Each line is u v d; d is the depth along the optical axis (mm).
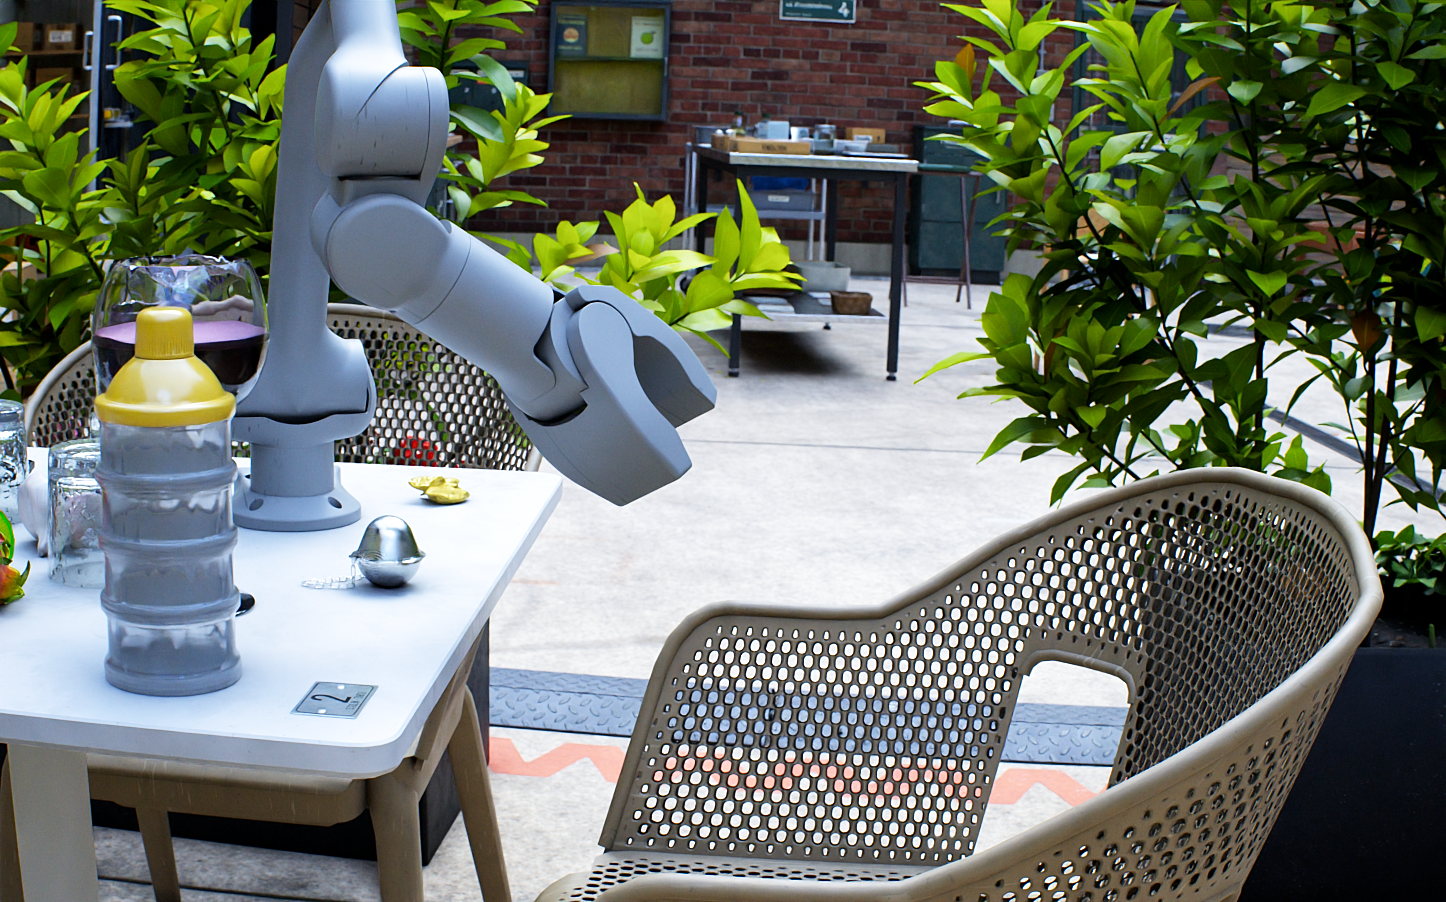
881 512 4889
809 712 1484
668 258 2353
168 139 2357
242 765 891
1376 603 976
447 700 1672
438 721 1668
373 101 993
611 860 1458
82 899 1276
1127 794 899
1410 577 2624
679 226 2531
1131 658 1409
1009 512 4944
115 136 7259
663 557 4314
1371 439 2406
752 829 1477
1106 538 1450
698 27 11710
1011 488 5271
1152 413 2391
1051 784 2888
